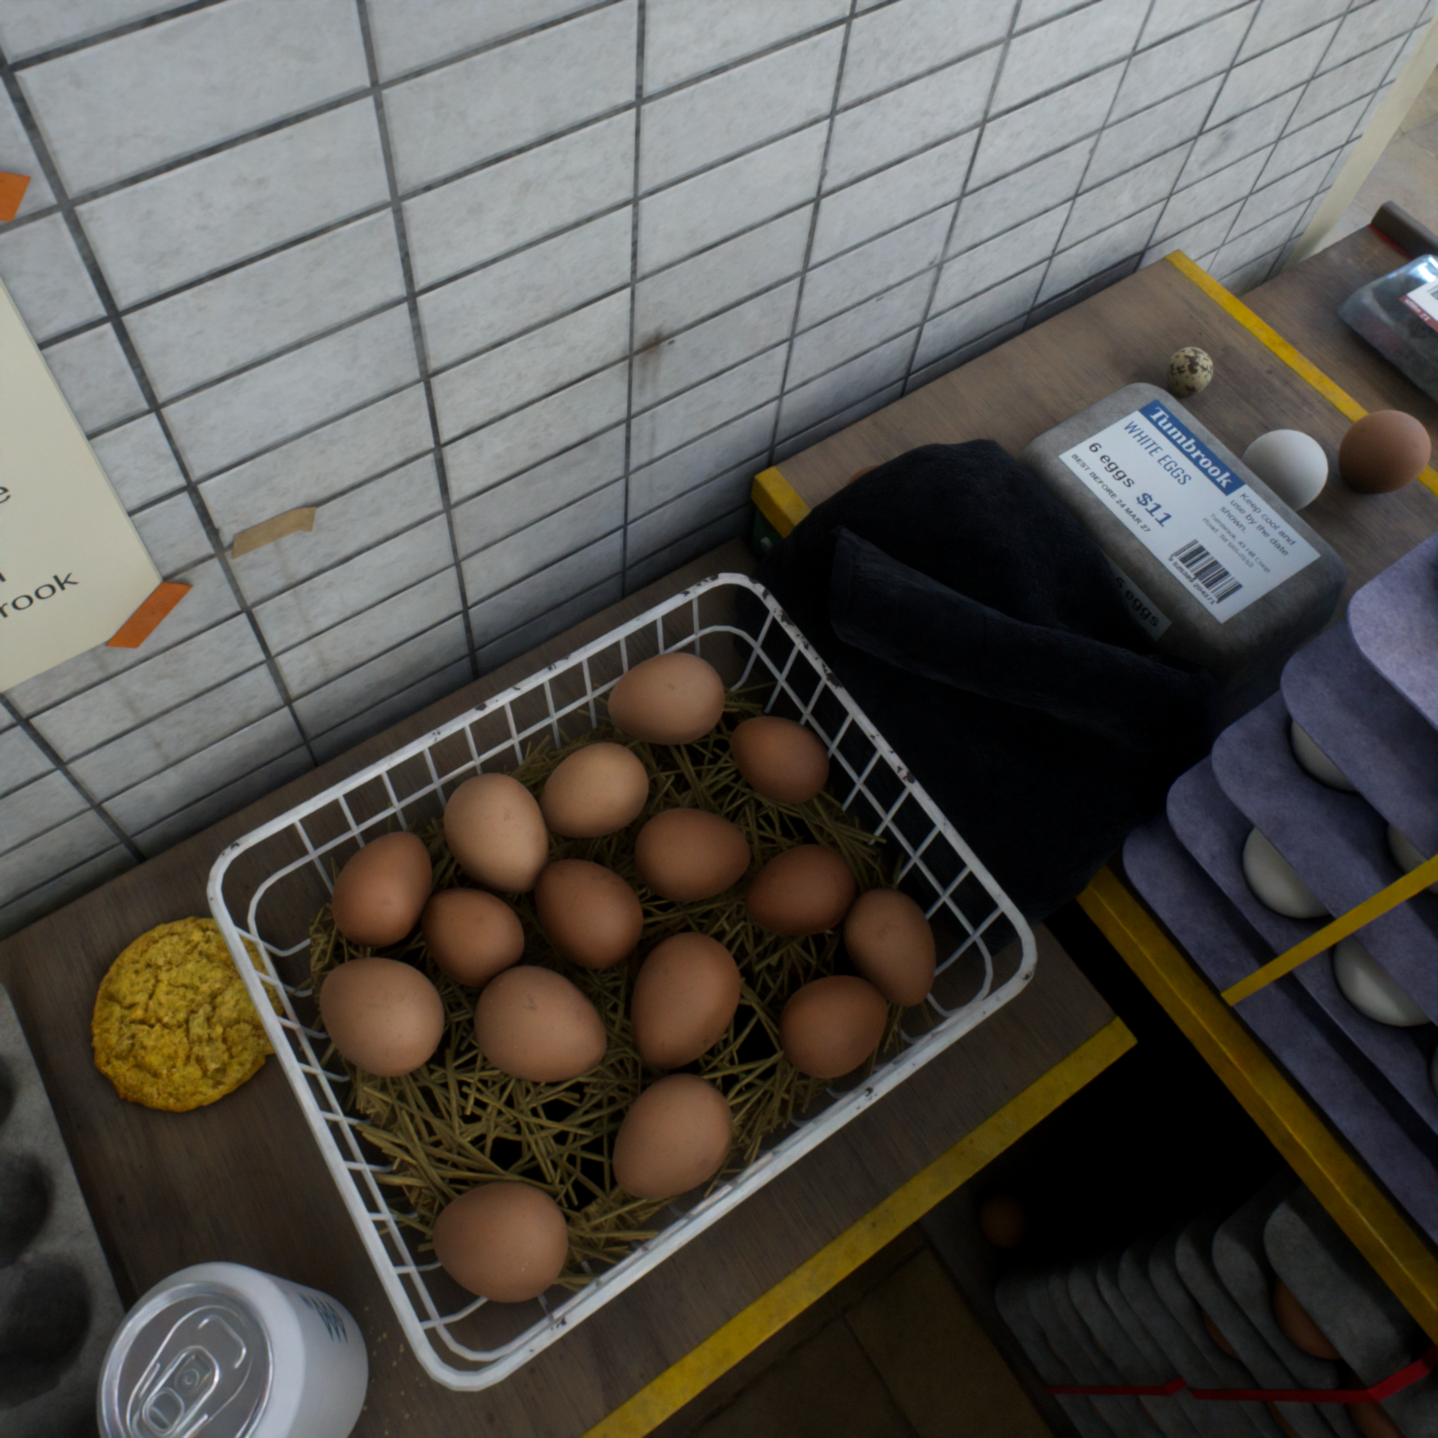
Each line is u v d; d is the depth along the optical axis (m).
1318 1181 0.567
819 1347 1.231
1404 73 0.945
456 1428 0.548
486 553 0.681
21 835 0.625
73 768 0.609
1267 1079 0.581
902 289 0.729
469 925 0.599
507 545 0.687
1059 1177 1.195
